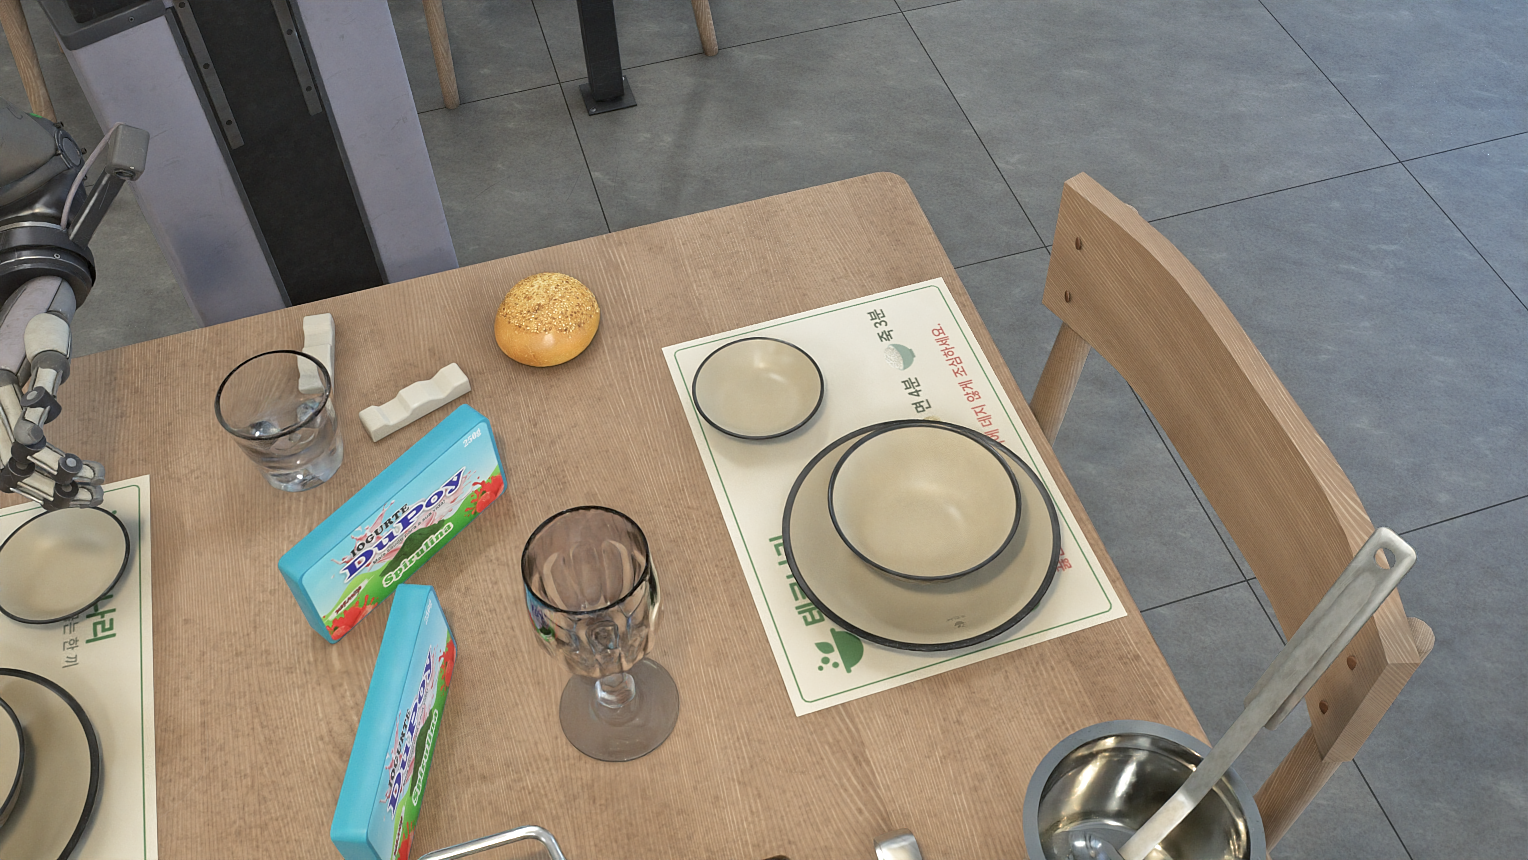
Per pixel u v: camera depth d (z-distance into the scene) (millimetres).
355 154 1304
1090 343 1054
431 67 2358
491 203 2148
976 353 977
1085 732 693
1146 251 944
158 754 806
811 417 917
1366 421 1849
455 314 1013
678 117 2260
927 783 785
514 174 2187
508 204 2146
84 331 2007
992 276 2027
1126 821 764
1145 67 2311
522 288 978
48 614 851
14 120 759
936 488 881
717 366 953
